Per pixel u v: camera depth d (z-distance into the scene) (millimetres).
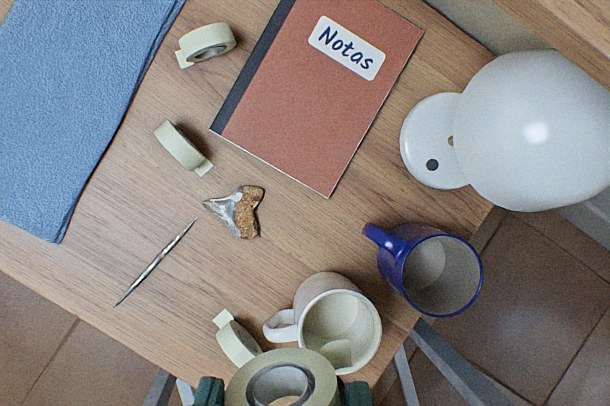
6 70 540
